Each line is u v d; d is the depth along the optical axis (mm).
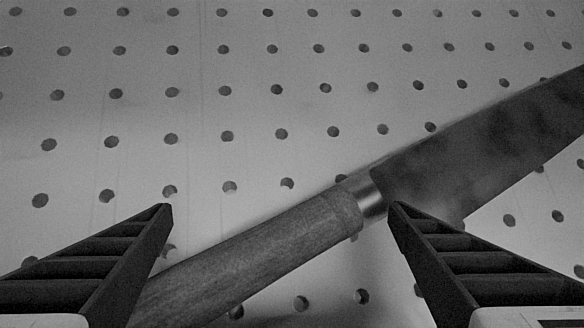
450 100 193
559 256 165
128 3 194
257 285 127
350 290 149
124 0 194
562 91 196
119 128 165
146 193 155
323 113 181
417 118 186
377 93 190
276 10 204
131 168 159
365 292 152
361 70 194
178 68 182
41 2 188
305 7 208
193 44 188
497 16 223
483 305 98
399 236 132
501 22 221
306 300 147
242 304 142
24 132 159
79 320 81
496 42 214
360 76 193
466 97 195
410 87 194
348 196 142
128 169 158
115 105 170
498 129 179
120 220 149
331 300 146
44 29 181
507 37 217
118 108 169
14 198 148
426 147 168
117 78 175
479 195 163
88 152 159
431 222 127
